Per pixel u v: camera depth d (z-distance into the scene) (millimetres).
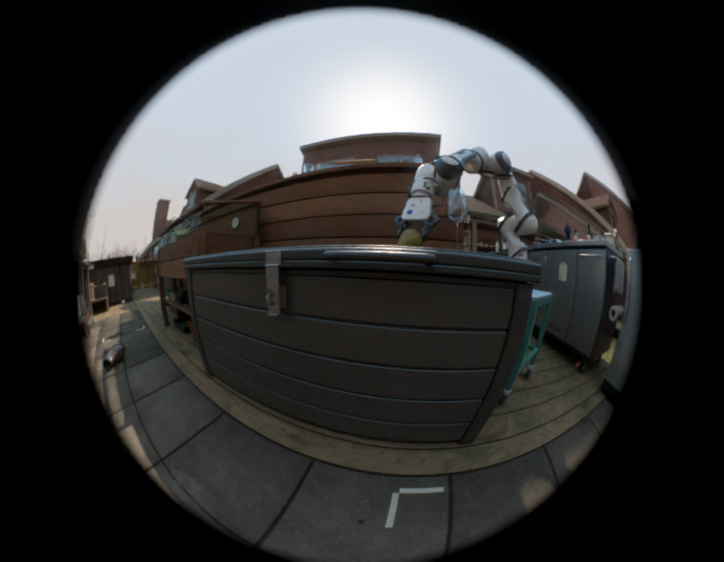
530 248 1148
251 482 203
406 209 556
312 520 128
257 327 481
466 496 158
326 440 451
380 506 194
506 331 325
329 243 1097
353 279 390
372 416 433
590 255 370
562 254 701
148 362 454
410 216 538
